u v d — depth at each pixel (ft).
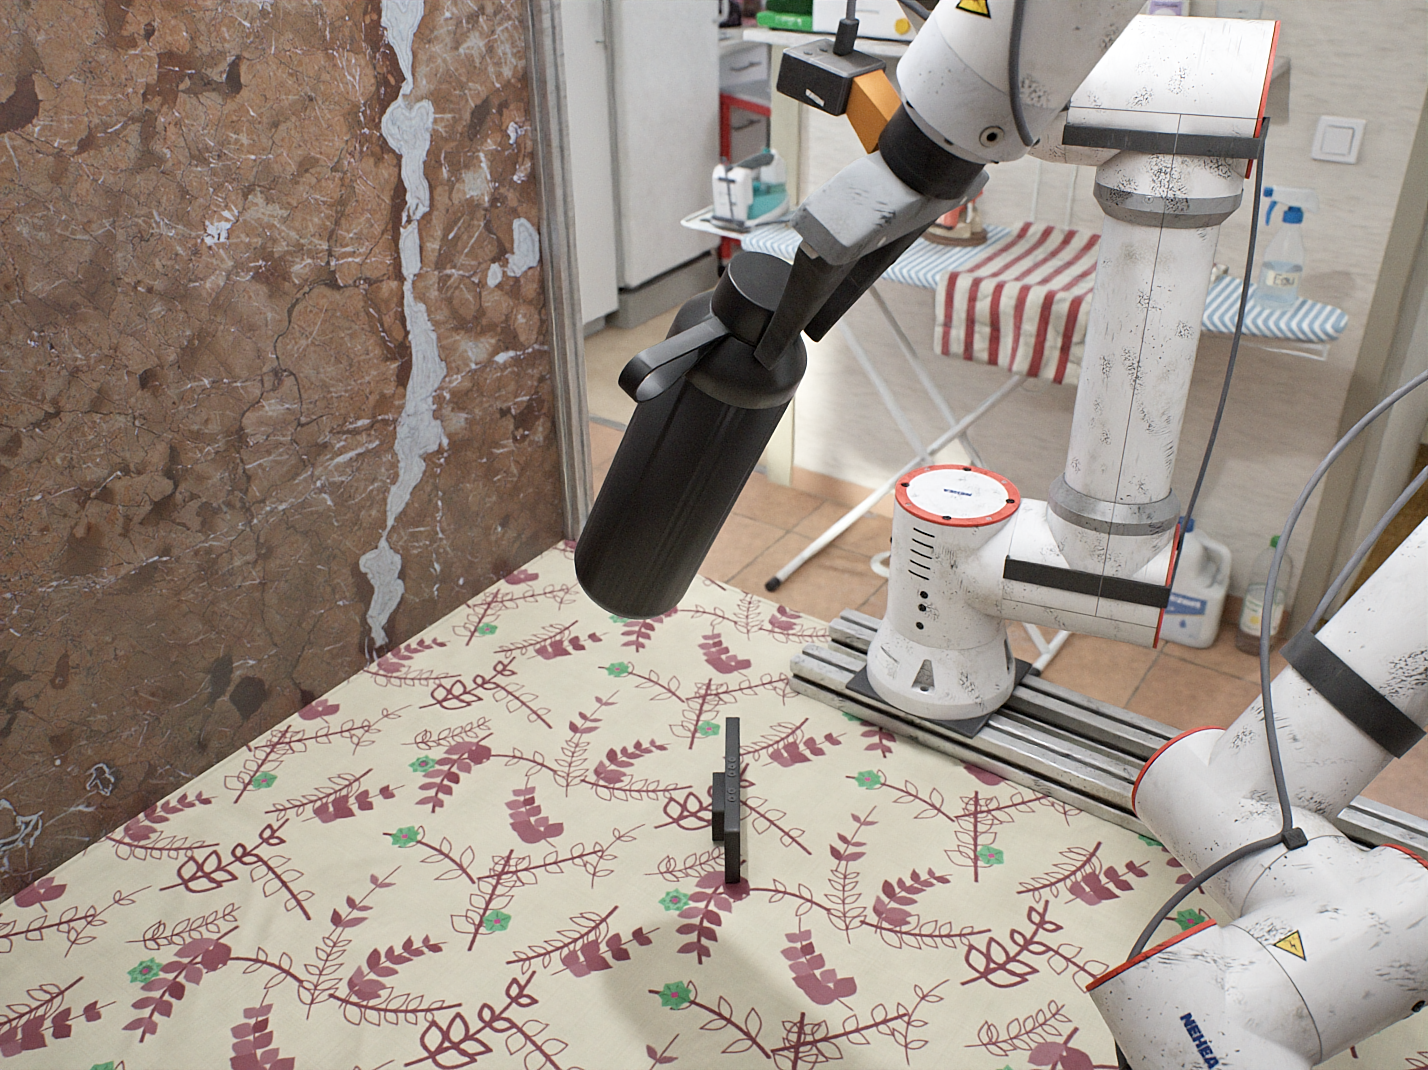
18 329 3.294
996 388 10.352
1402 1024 3.310
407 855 3.880
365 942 3.595
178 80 3.452
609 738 4.331
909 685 4.148
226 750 4.265
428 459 4.644
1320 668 2.441
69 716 3.743
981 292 8.223
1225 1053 2.120
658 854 3.867
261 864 3.857
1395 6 7.710
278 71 3.690
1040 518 3.885
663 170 14.910
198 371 3.761
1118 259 3.451
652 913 3.669
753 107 15.115
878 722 4.350
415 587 4.783
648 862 3.840
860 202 2.124
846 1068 3.225
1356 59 7.943
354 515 4.428
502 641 4.820
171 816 4.041
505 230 4.626
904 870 3.796
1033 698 4.267
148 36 3.350
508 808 4.048
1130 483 3.660
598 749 4.283
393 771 4.206
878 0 8.642
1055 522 3.816
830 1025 3.335
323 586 4.407
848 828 3.949
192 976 3.503
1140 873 3.771
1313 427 9.053
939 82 2.021
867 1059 3.246
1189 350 3.524
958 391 10.564
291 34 3.690
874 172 2.155
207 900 3.738
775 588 10.482
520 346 4.871
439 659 4.729
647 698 4.513
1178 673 9.481
